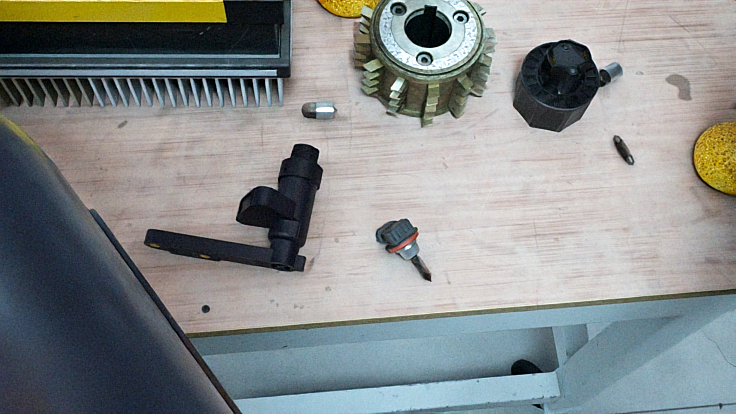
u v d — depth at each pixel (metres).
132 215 0.734
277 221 0.704
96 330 0.133
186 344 0.163
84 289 0.138
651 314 0.803
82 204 0.163
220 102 0.773
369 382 1.505
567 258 0.735
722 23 0.842
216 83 0.742
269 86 0.756
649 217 0.754
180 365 0.141
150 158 0.756
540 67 0.752
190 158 0.758
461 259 0.731
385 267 0.725
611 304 0.754
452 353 1.533
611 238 0.744
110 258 0.151
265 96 0.786
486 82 0.771
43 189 0.149
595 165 0.773
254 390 1.491
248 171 0.755
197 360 0.161
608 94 0.804
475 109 0.791
